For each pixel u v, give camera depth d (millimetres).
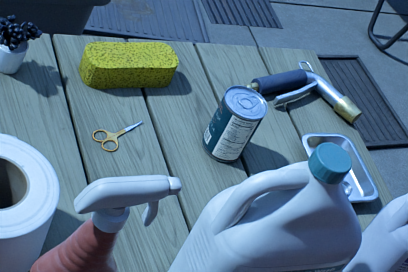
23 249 883
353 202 1196
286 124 1301
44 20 1384
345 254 907
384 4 3318
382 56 3037
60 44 1244
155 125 1201
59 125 1127
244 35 2817
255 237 843
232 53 1381
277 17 2968
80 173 1080
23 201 884
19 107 1123
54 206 895
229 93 1148
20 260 899
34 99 1144
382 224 1010
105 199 730
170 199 1104
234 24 2838
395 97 2880
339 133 1293
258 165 1212
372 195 1217
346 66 2891
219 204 877
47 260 807
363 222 1206
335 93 1358
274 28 2912
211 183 1152
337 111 1355
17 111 1117
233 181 1170
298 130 1305
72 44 1253
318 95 1384
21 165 917
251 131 1148
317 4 3131
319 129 1321
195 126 1222
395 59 3055
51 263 802
